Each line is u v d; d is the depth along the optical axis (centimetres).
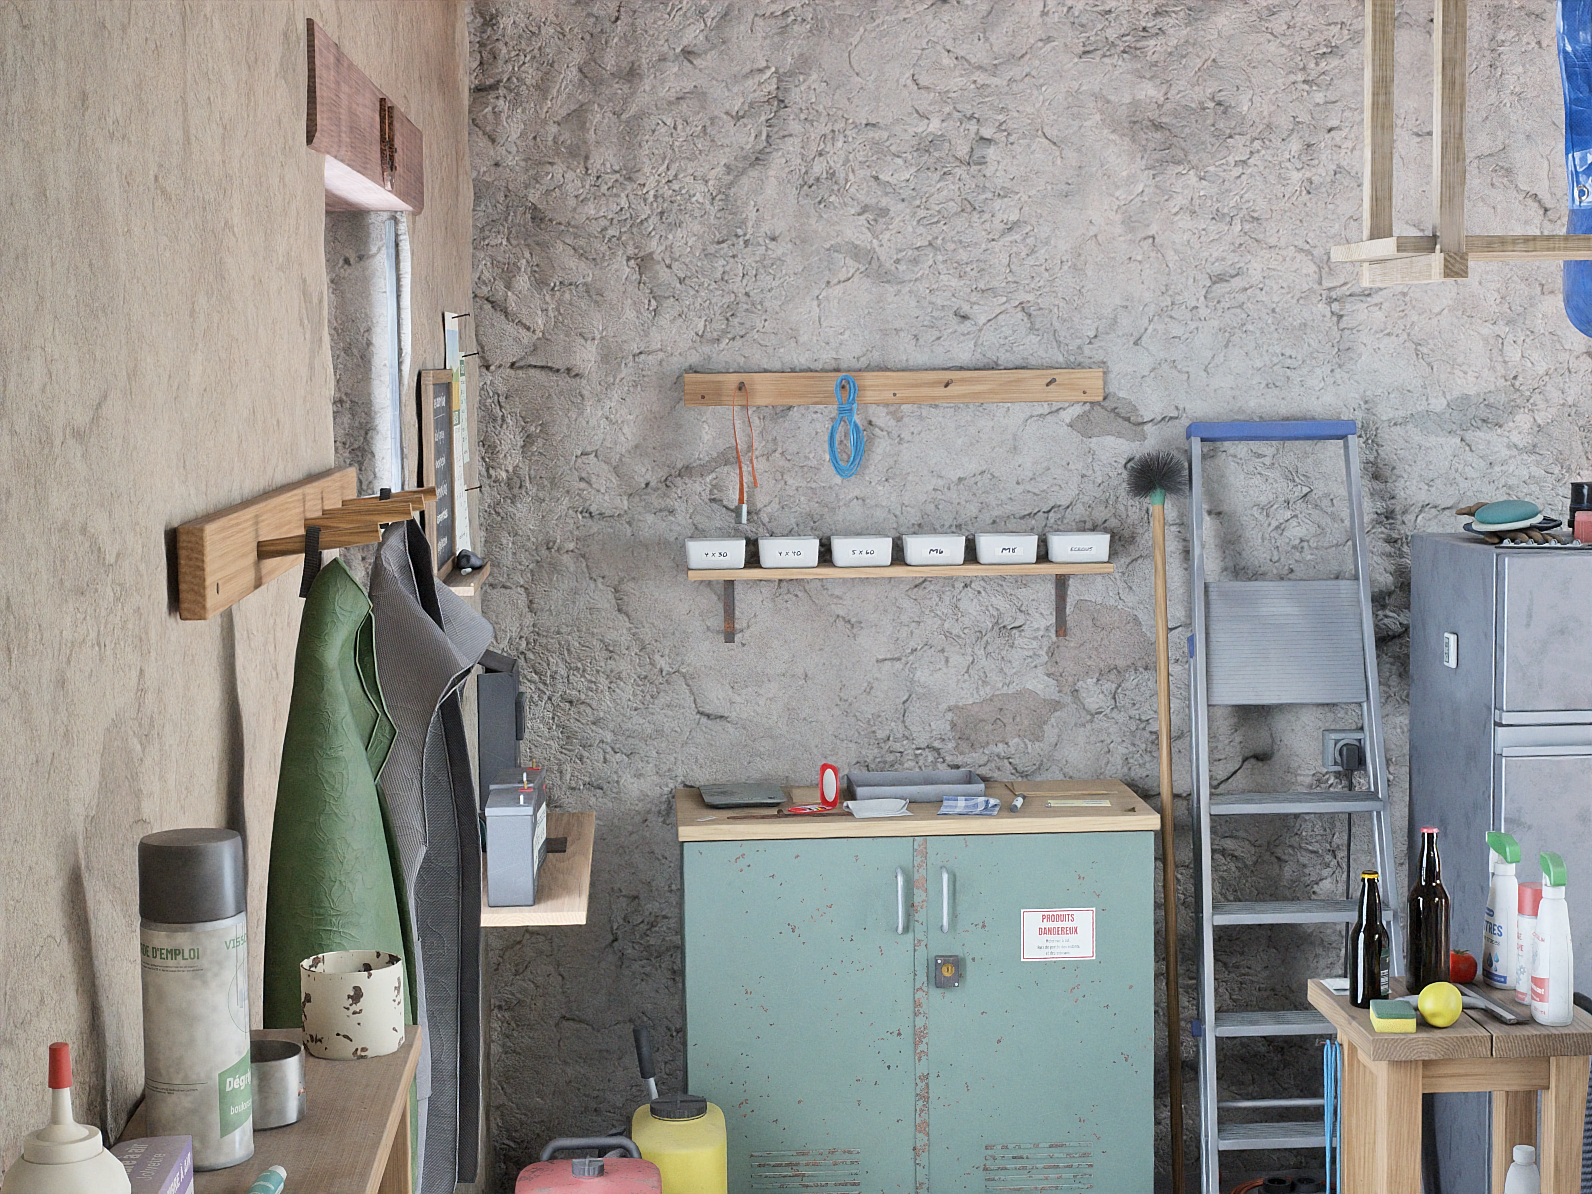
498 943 558.6
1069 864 516.6
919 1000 516.8
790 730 558.2
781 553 541.1
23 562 144.1
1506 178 557.6
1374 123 317.5
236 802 216.6
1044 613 559.3
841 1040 516.8
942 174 549.6
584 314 547.4
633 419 550.9
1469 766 510.2
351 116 305.0
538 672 553.9
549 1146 454.6
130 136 176.6
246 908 223.6
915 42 546.6
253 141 233.9
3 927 138.5
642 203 546.9
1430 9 553.6
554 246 546.4
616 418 550.2
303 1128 164.4
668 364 550.3
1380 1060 415.7
